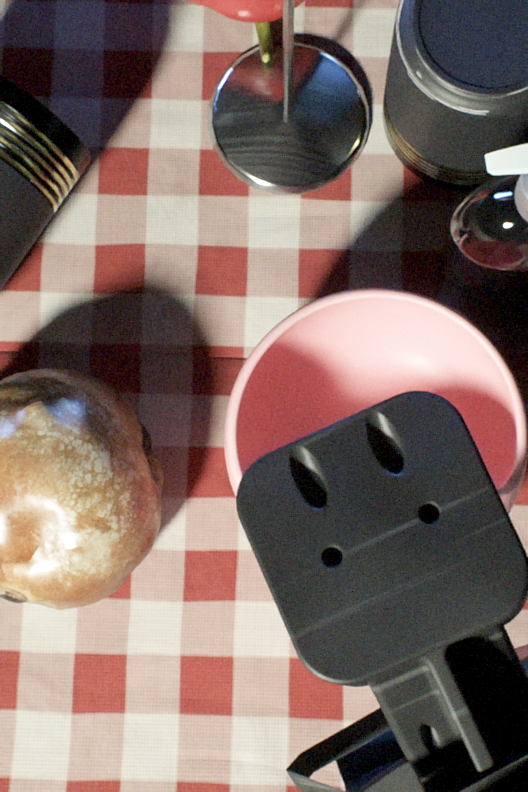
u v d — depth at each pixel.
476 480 0.330
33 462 0.705
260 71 0.797
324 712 0.744
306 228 0.790
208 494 0.766
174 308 0.783
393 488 0.332
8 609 0.756
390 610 0.328
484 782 0.334
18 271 0.787
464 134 0.723
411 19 0.703
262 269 0.787
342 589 0.330
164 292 0.785
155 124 0.801
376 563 0.330
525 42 0.701
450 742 0.348
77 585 0.719
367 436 0.334
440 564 0.328
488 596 0.326
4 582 0.720
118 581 0.733
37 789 0.735
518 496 0.765
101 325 0.782
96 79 0.805
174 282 0.786
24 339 0.780
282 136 0.789
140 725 0.743
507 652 0.339
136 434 0.738
